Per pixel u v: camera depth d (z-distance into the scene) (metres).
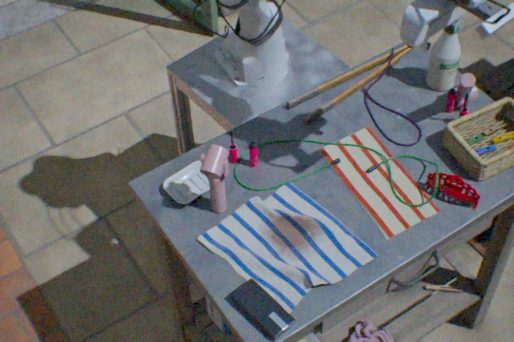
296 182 1.914
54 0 3.628
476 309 2.481
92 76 3.318
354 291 1.725
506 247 2.214
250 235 1.819
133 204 2.902
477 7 1.479
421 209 1.856
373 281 1.740
